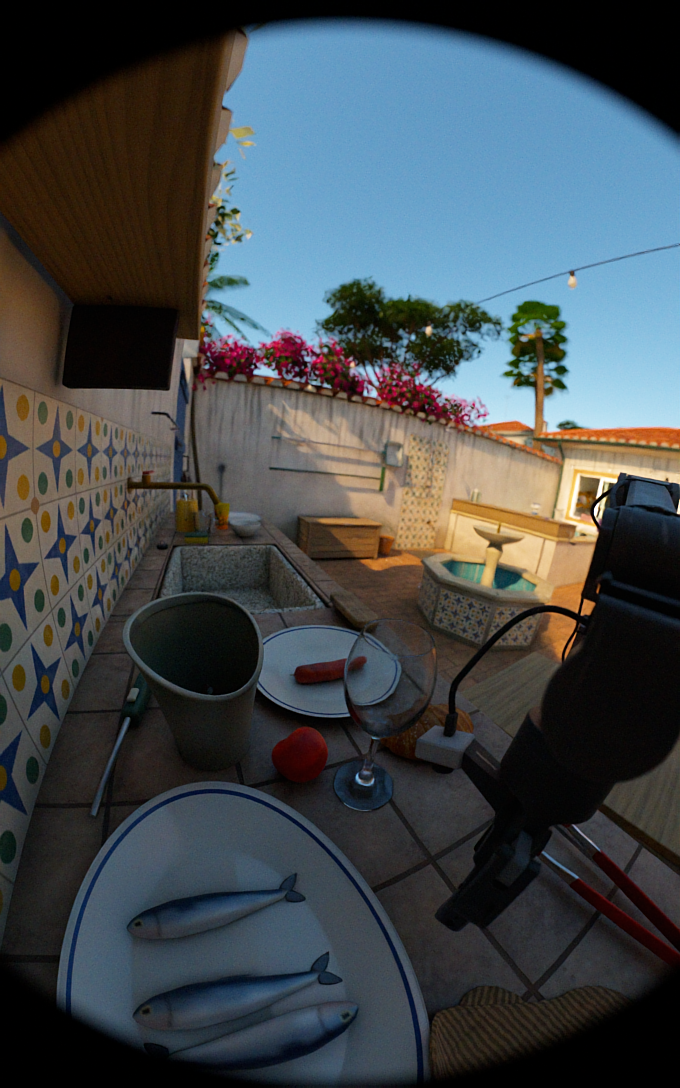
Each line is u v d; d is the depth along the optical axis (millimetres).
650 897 124
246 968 109
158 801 221
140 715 332
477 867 132
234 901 153
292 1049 56
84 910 106
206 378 3337
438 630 2528
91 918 104
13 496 226
